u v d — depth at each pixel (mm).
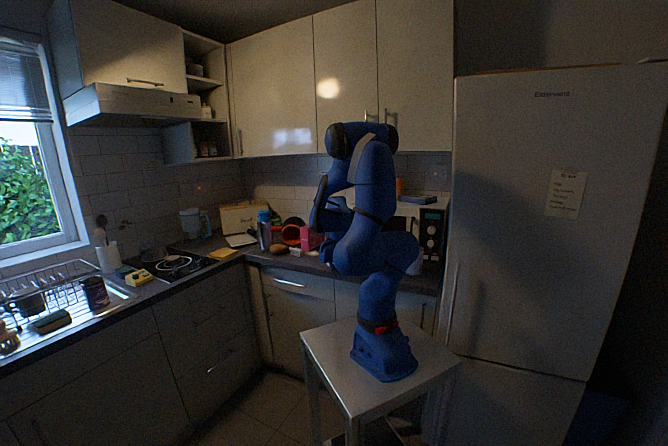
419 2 997
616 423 922
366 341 759
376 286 753
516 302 840
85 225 1196
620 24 933
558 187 706
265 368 1767
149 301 973
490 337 909
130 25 1013
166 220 1598
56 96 1038
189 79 1361
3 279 933
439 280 1060
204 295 1212
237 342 1480
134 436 955
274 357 1724
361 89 1210
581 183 676
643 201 617
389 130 739
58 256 1102
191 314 1196
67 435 754
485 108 746
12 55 915
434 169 1436
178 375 1139
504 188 778
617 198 643
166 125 1395
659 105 555
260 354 1662
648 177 600
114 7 948
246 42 1427
